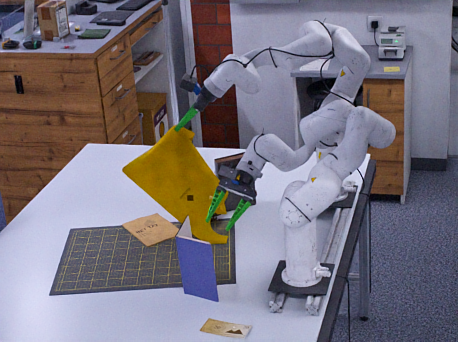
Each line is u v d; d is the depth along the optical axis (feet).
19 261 10.304
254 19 17.400
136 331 8.872
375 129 8.530
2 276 10.024
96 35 15.316
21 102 15.325
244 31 17.552
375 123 8.511
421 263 14.623
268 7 17.231
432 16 16.507
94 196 11.718
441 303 13.547
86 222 11.067
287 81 17.749
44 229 10.977
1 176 16.065
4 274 10.061
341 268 9.691
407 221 15.934
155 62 17.694
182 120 9.924
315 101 16.389
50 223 11.110
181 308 9.187
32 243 10.673
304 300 9.161
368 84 15.702
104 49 14.998
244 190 9.376
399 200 16.664
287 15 17.200
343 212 10.542
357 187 11.067
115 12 16.800
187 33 17.881
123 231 10.766
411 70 16.876
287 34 17.354
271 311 8.995
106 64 15.089
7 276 10.016
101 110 15.040
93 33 15.389
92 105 14.996
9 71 15.136
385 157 16.179
